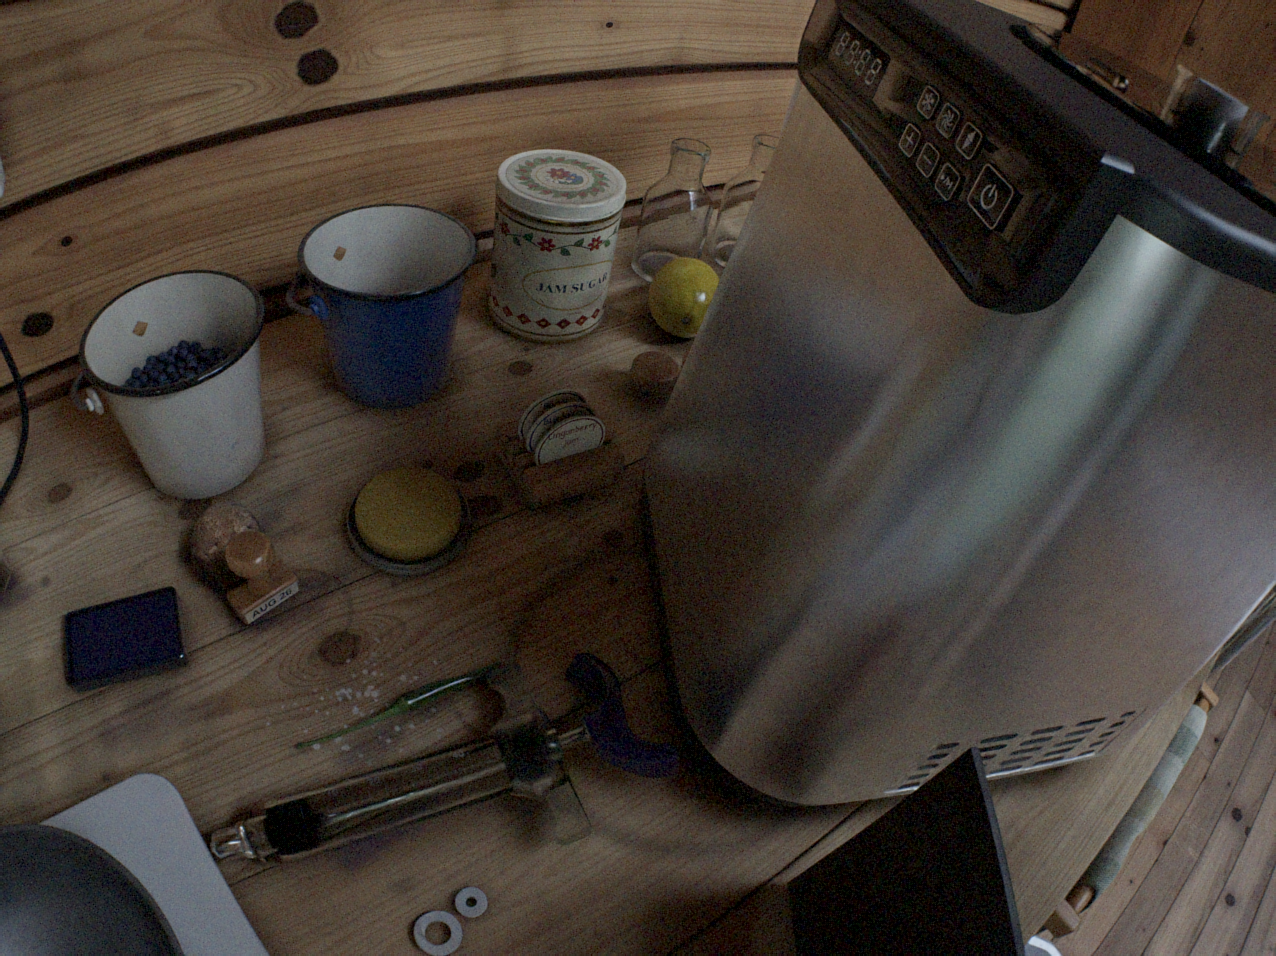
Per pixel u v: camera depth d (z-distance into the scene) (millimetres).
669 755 341
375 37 469
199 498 443
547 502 481
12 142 348
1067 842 371
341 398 519
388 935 302
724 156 763
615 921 324
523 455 477
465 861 333
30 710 329
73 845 231
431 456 497
